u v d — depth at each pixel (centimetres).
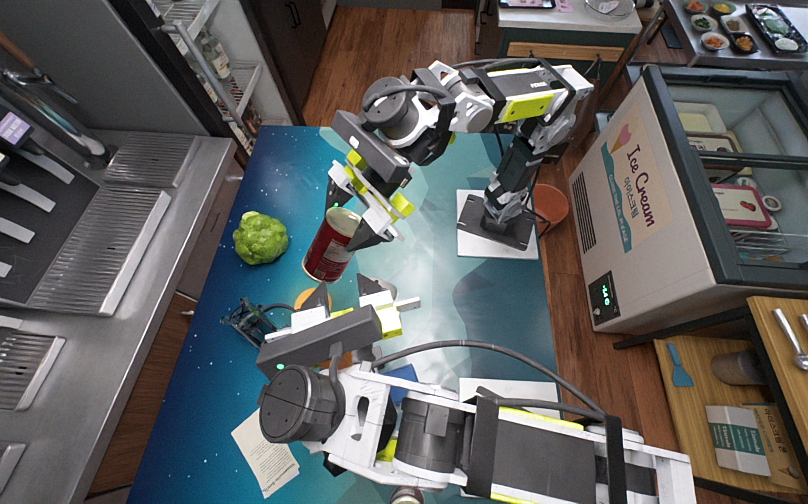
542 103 49.2
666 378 131.0
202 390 75.3
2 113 66.7
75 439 71.6
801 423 82.6
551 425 29.8
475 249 90.6
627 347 167.1
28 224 80.1
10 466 68.0
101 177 100.9
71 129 94.6
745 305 100.6
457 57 273.0
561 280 183.5
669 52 276.3
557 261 188.8
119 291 84.8
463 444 31.7
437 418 27.7
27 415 73.7
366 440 27.1
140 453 84.6
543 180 215.2
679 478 29.2
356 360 35.9
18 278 79.0
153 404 87.6
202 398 74.5
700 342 137.4
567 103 51.5
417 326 81.9
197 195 101.0
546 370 32.6
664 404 155.2
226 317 76.9
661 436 149.3
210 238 107.4
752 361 120.6
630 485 32.8
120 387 76.4
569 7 144.1
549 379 76.4
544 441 29.4
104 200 98.3
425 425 27.6
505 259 90.3
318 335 31.1
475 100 41.2
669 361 134.0
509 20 140.0
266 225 81.1
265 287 86.6
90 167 104.9
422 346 33.7
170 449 70.0
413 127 41.6
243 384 75.9
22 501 66.7
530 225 92.9
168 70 90.9
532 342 80.2
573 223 200.3
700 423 123.9
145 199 95.1
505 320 82.6
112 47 85.9
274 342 32.7
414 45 280.4
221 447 70.2
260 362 30.8
